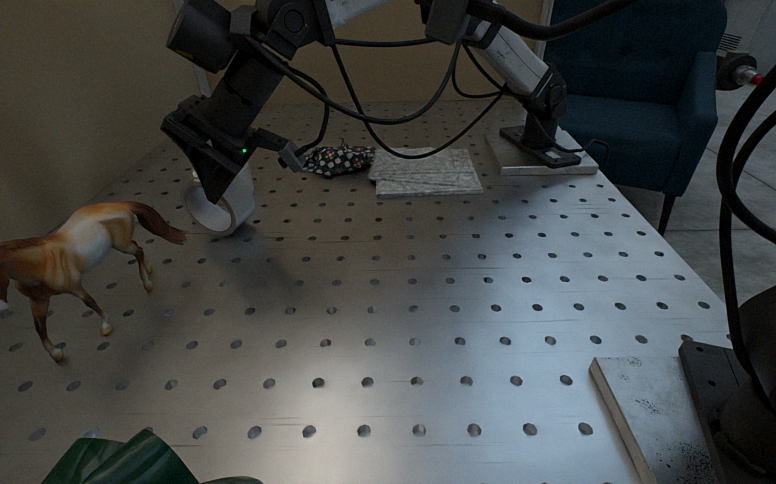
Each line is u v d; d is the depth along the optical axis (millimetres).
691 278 508
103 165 737
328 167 757
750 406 285
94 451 327
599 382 381
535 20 1012
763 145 2575
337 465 331
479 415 364
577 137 1698
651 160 1606
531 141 780
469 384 404
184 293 504
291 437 351
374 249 571
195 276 531
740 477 291
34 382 402
